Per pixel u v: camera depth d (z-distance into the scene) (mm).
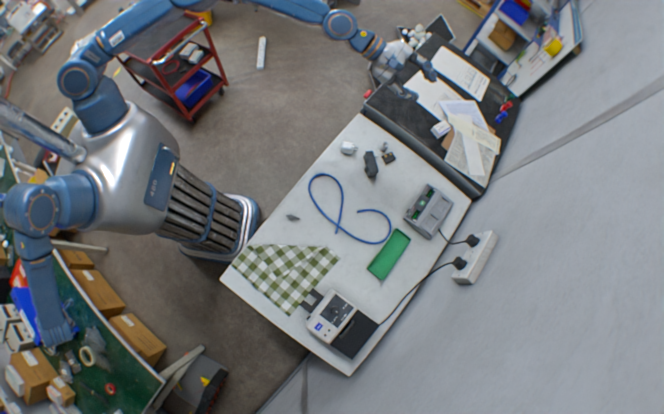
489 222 774
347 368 898
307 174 976
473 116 957
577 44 524
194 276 1810
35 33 2252
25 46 2212
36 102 2004
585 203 365
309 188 961
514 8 1086
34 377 762
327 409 876
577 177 421
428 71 461
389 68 464
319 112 1970
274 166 1911
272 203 1879
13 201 303
